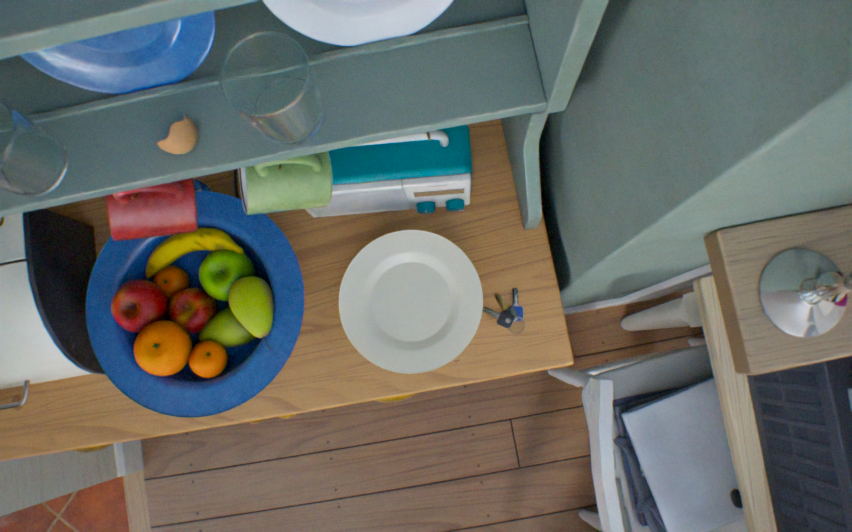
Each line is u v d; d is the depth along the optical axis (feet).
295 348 3.258
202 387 3.013
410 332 2.989
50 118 2.157
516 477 5.803
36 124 2.173
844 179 1.617
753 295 2.081
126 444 5.778
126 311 3.005
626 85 1.839
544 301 3.224
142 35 2.019
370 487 5.861
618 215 2.185
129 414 3.254
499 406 5.906
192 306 3.108
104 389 3.281
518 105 2.085
